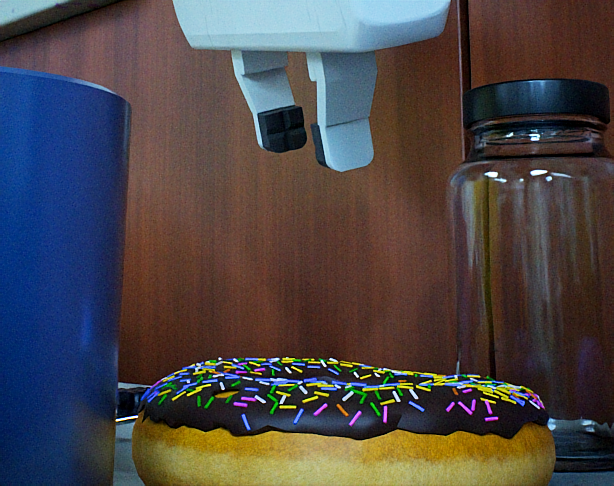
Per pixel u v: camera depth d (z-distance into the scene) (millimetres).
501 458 219
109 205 202
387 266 495
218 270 583
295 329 535
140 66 658
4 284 180
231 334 569
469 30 477
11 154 183
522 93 321
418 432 212
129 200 651
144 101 651
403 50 503
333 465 208
